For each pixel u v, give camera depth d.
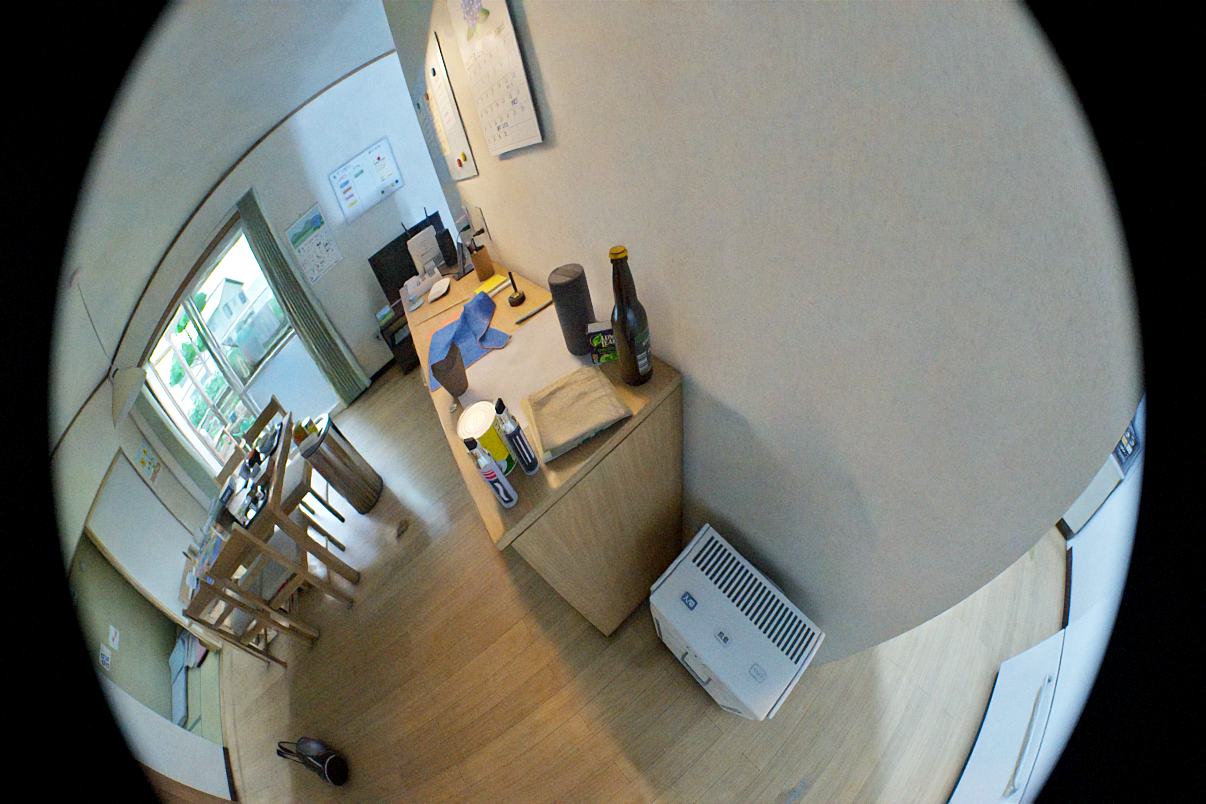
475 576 1.385
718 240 0.374
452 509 1.662
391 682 1.067
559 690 1.007
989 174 0.067
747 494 0.614
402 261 2.430
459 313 1.017
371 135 1.853
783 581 0.640
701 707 0.860
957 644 0.519
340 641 1.209
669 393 0.602
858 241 0.218
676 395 0.623
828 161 0.201
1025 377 0.090
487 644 1.167
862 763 0.484
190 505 1.350
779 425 0.446
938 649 0.570
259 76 0.537
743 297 0.390
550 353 0.731
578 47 0.333
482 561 1.430
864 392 0.288
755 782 0.619
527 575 1.345
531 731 0.912
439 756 0.843
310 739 0.723
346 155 1.785
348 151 1.780
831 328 0.295
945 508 0.217
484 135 0.720
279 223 1.596
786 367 0.384
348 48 1.059
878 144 0.150
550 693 1.004
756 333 0.402
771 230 0.301
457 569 1.424
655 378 0.605
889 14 0.065
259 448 1.144
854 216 0.209
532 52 0.399
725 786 0.645
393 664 1.128
